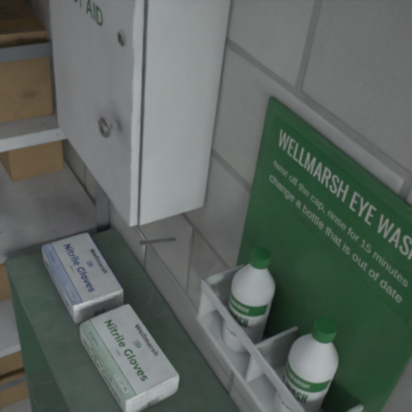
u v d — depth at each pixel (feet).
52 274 4.385
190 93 2.845
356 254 2.295
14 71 4.057
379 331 2.300
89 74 3.108
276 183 2.650
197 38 2.665
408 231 2.020
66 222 5.128
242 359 2.997
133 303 4.396
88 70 3.105
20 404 6.385
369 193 2.139
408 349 2.182
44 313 4.232
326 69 2.225
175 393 3.829
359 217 2.221
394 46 1.915
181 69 2.726
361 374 2.478
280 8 2.369
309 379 2.465
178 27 2.574
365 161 2.172
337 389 2.668
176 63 2.689
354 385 2.544
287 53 2.407
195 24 2.612
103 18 2.726
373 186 2.113
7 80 4.073
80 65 3.198
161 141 2.939
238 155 2.955
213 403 3.801
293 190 2.550
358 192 2.189
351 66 2.107
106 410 3.681
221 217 3.307
